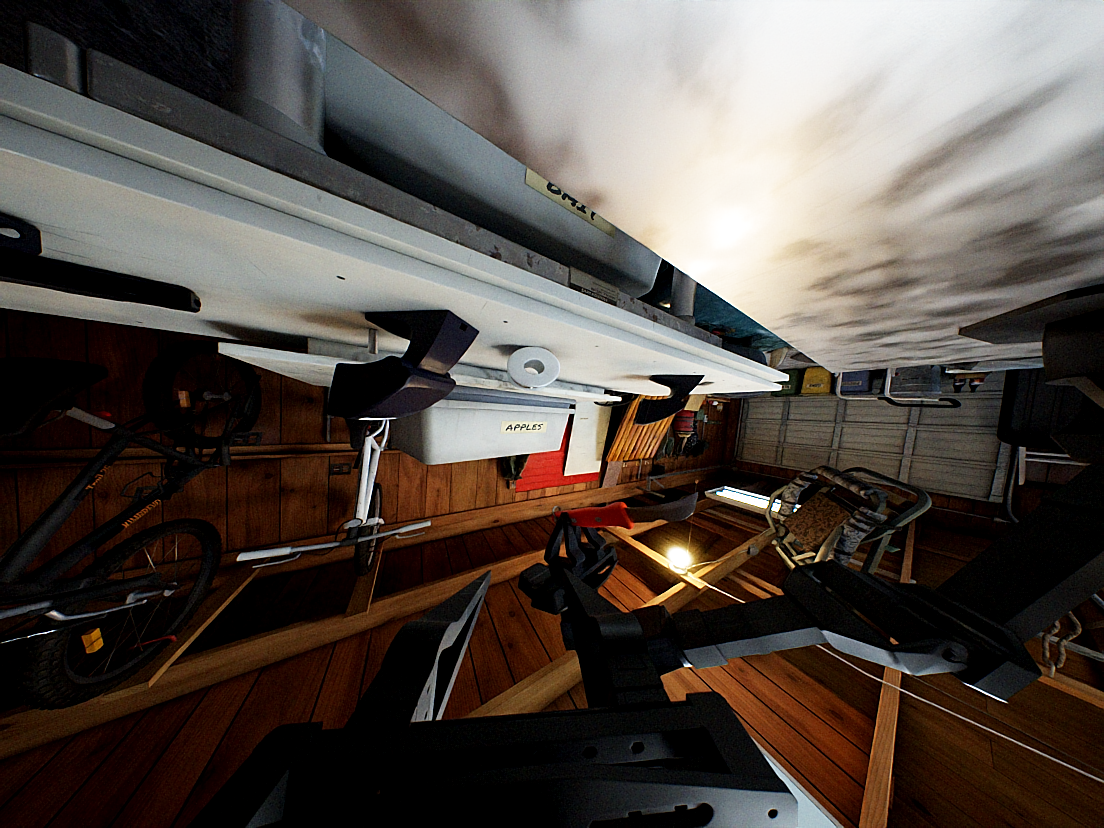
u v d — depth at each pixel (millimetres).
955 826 1182
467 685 993
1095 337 191
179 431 912
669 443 3685
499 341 314
